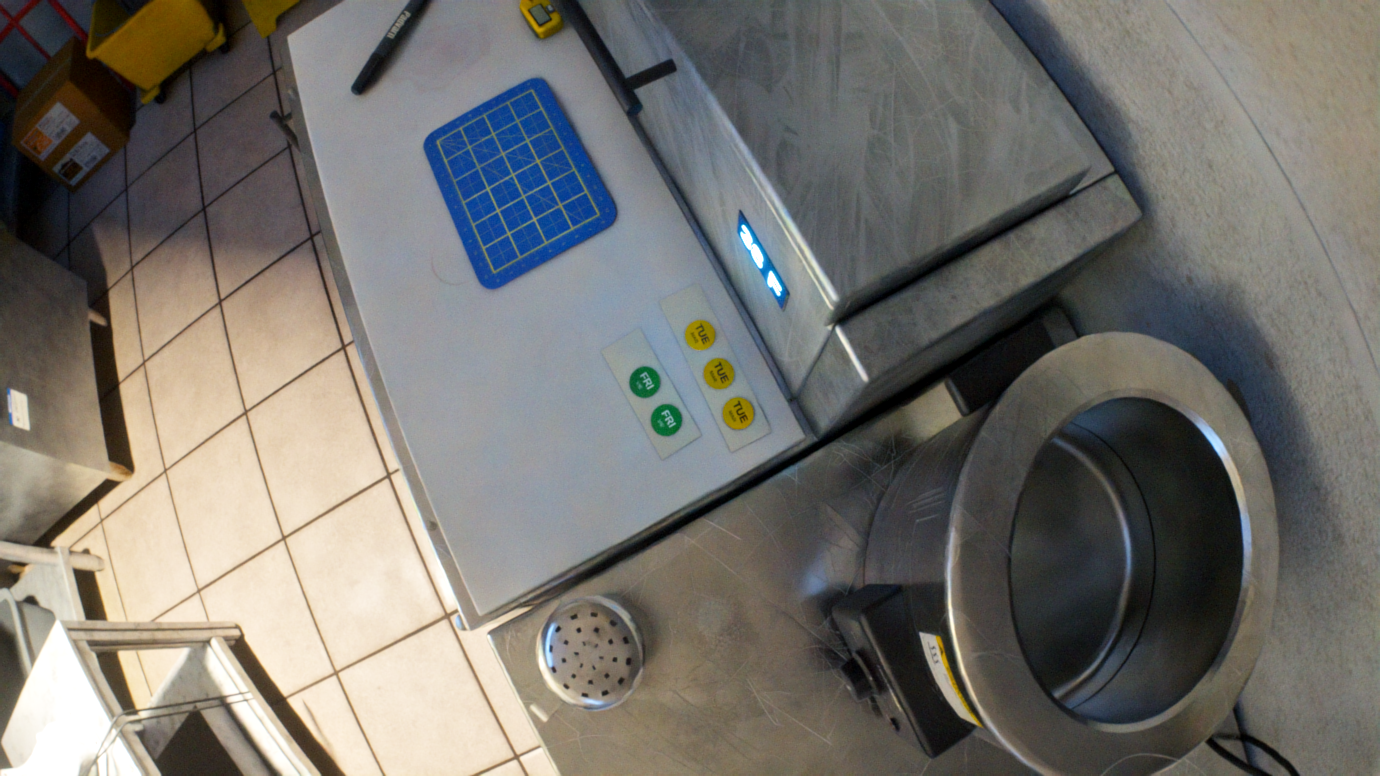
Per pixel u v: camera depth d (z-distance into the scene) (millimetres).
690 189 587
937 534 372
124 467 1419
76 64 1360
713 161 486
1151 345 360
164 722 1185
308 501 1445
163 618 1379
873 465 571
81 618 1202
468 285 605
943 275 424
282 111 1669
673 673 538
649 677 538
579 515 564
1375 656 322
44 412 1099
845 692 534
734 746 526
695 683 537
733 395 582
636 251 610
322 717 1344
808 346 486
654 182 624
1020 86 417
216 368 1512
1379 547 309
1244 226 362
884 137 406
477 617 559
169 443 1472
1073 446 516
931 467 436
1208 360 453
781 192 398
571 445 576
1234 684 317
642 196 621
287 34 1732
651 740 527
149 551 1414
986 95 415
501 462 573
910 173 401
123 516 1432
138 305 1554
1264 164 320
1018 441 350
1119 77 414
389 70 659
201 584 1400
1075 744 315
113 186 1646
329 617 1392
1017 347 410
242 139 1653
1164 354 359
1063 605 494
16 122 1292
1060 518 508
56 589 1191
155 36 1442
